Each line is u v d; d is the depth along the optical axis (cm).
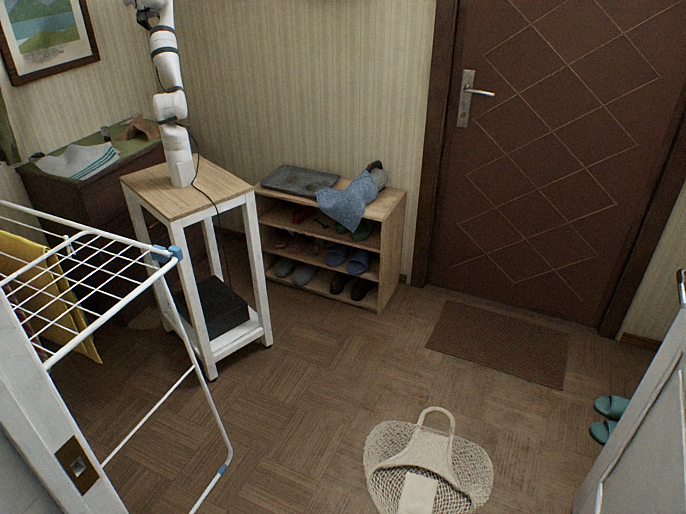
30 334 135.0
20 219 203.8
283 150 245.0
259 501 159.7
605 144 180.9
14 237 130.9
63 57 202.3
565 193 198.0
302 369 208.5
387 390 198.8
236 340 204.0
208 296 210.8
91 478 67.0
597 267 209.5
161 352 216.8
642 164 179.0
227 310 203.1
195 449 176.0
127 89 240.2
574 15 162.4
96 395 196.2
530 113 186.8
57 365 209.7
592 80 171.0
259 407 191.9
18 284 144.1
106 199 198.7
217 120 252.7
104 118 231.8
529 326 228.6
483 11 174.5
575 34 165.4
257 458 173.1
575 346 218.1
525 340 220.9
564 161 191.1
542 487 162.4
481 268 236.0
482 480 164.3
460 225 228.0
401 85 200.6
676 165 170.2
